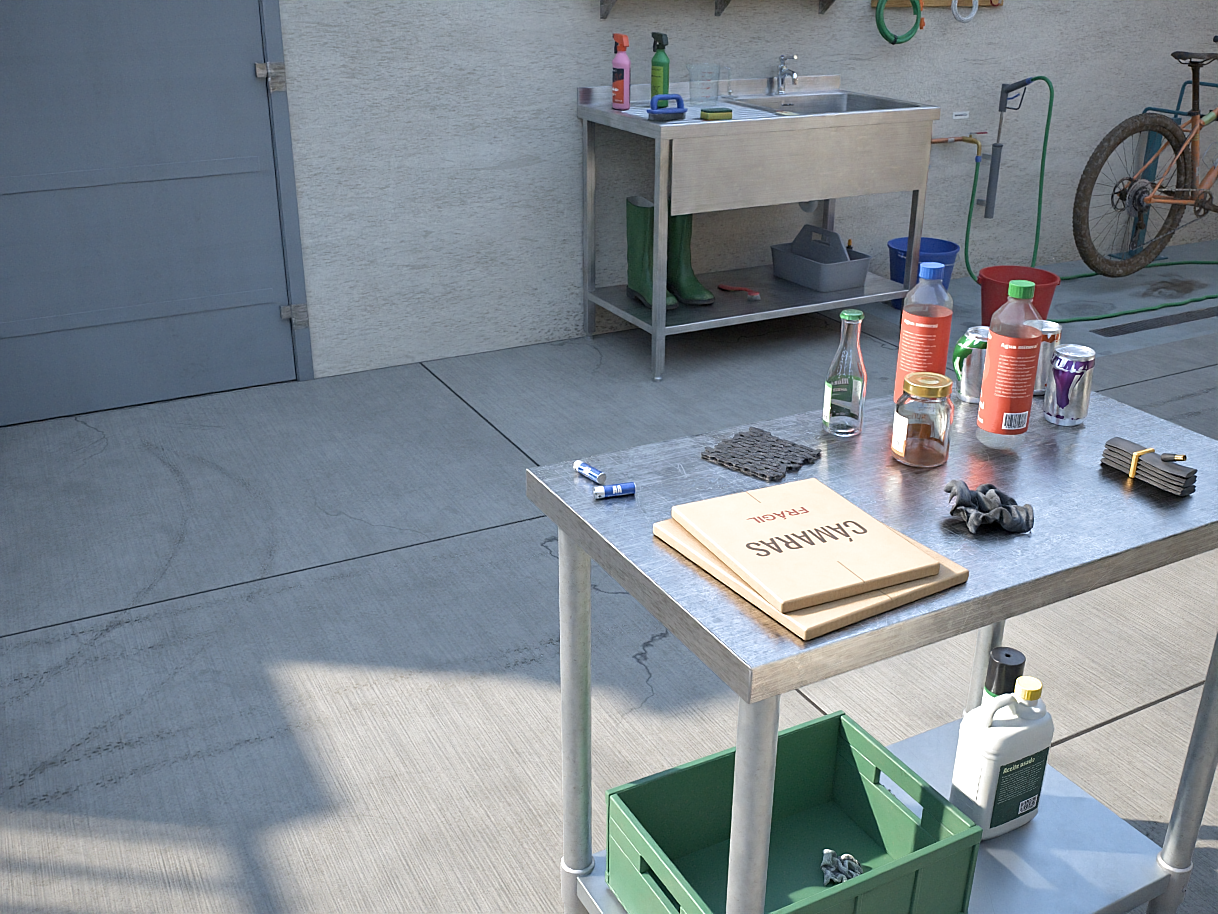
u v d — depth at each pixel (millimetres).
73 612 2758
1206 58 5050
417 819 2113
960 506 1347
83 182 3660
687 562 1252
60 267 3719
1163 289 5406
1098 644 2649
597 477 1426
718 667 1124
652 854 1494
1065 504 1384
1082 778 2218
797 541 1237
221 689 2478
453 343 4459
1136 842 1742
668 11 4385
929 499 1396
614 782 2211
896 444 1489
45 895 1928
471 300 4431
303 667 2556
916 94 5060
